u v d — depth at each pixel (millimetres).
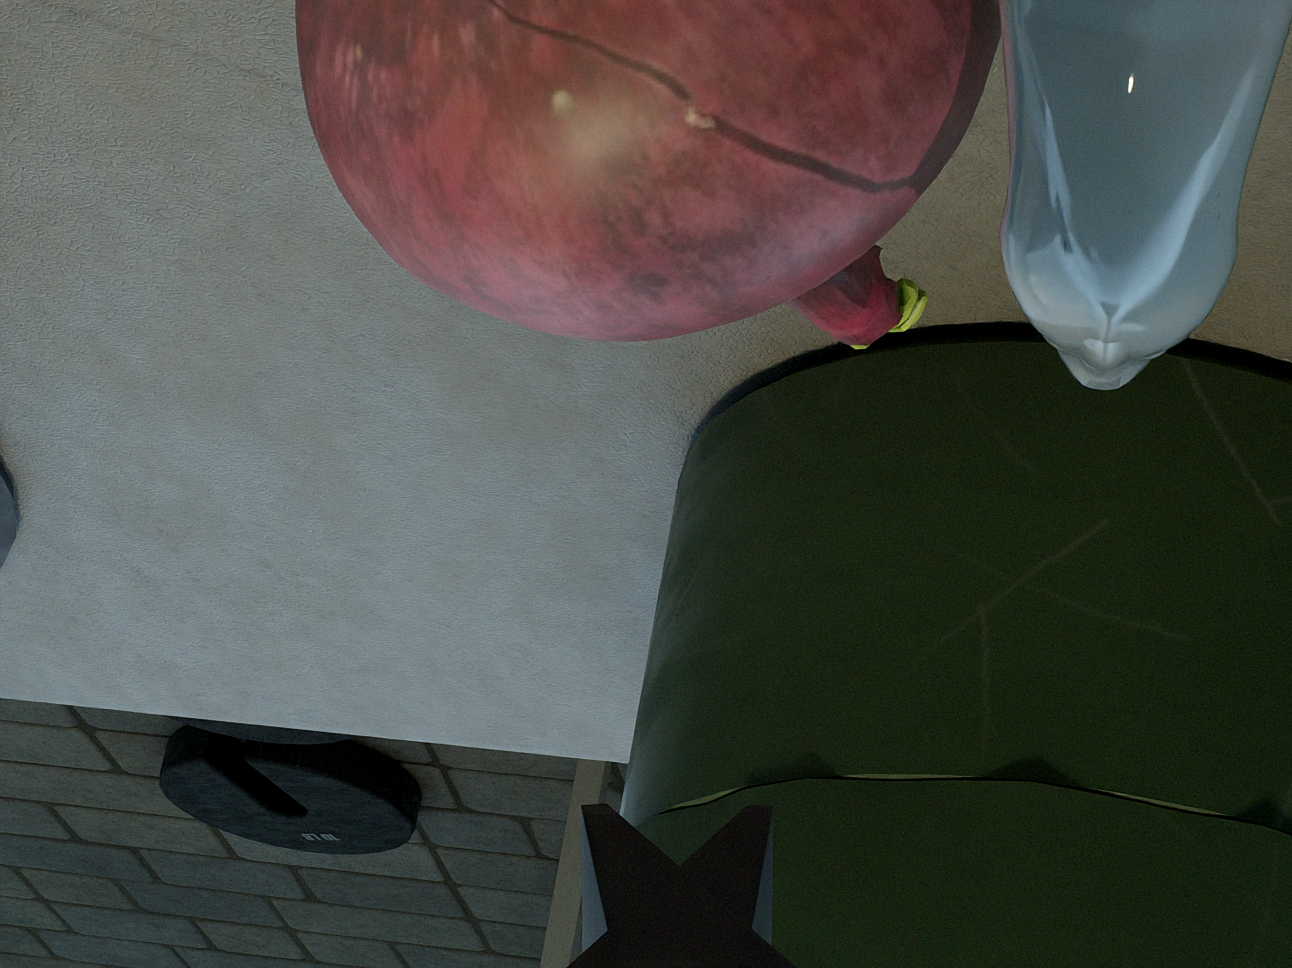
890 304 360
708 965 154
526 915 3232
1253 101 191
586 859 173
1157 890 392
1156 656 406
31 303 477
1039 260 201
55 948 3656
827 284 346
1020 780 399
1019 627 409
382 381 482
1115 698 403
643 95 280
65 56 410
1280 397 426
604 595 544
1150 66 186
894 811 402
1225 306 419
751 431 452
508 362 469
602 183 284
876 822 403
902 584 418
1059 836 394
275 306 465
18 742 2988
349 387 486
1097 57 187
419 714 614
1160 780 398
